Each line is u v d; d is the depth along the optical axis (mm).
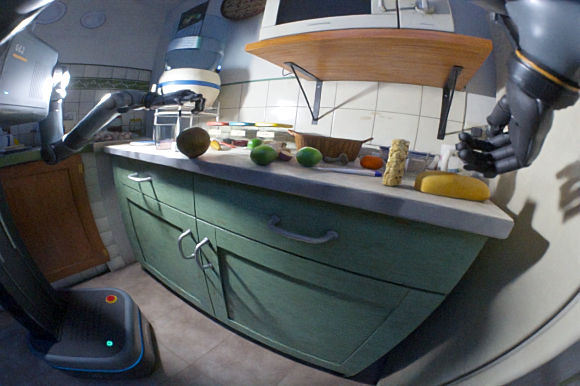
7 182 411
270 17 393
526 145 115
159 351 540
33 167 512
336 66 533
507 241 285
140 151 546
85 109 964
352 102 703
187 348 594
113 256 962
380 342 365
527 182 262
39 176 549
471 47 228
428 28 254
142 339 477
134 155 571
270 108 869
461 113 533
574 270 90
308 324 467
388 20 283
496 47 324
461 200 256
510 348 115
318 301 424
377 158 448
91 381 253
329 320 427
